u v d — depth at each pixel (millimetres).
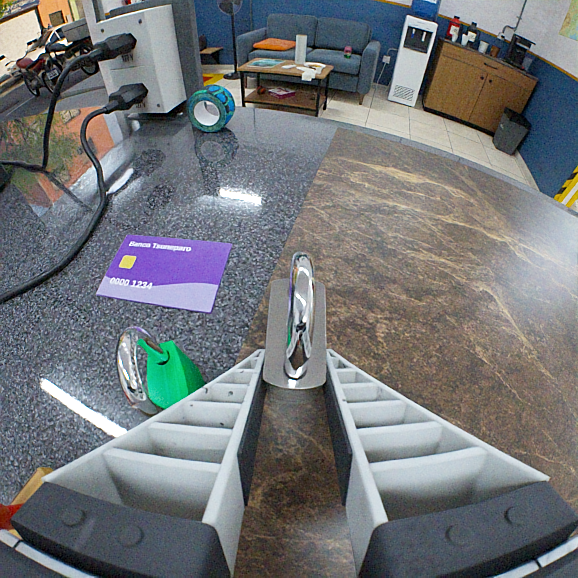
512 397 137
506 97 1966
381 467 51
